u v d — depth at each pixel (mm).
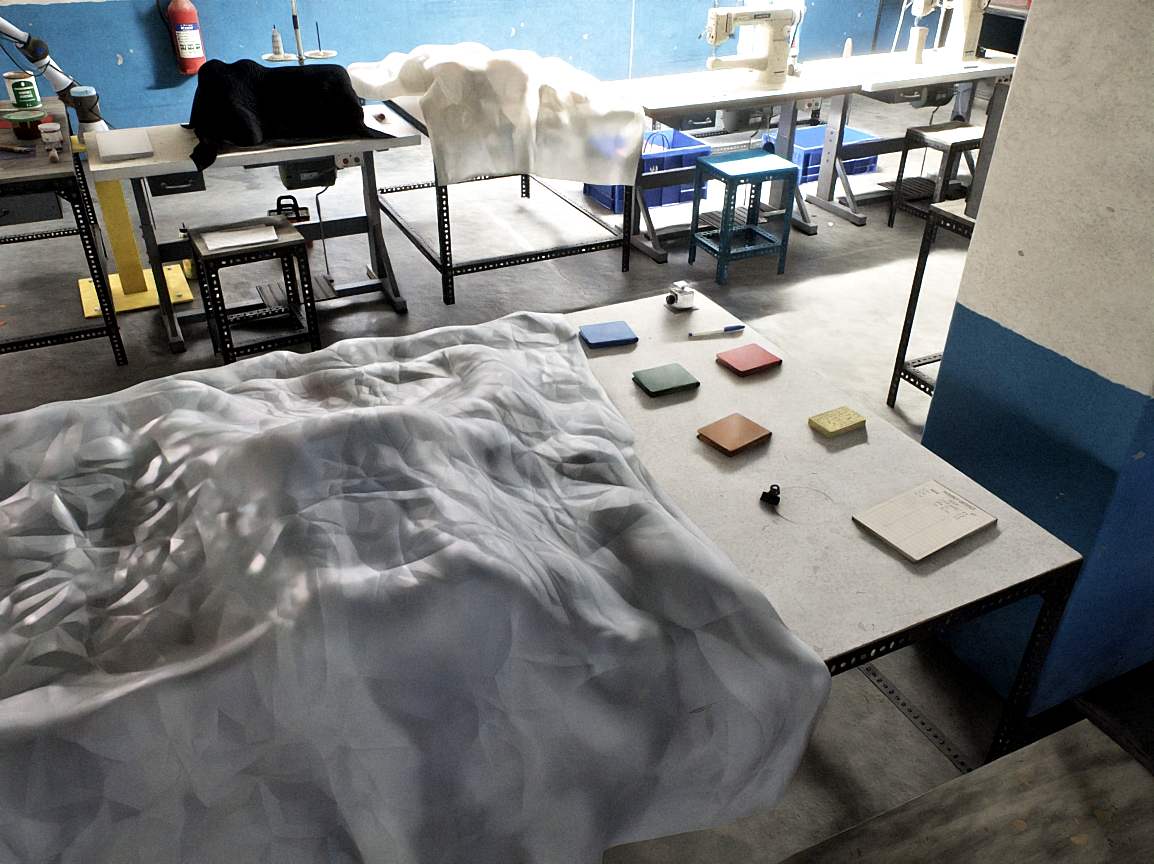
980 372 2134
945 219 3048
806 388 2048
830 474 1771
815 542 1599
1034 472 2064
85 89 3789
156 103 5975
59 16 5537
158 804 1054
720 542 1596
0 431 1564
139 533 1375
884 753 2159
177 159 3420
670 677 1281
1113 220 1766
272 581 1185
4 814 983
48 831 1004
